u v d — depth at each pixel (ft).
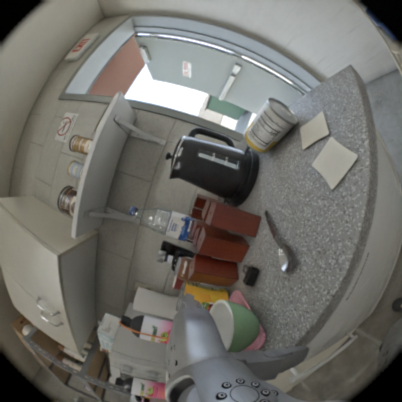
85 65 1.720
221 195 1.348
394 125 0.960
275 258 0.661
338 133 0.430
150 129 2.043
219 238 0.914
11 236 0.844
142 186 2.081
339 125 0.422
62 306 1.006
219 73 3.862
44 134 1.705
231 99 5.504
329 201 0.446
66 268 1.163
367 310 0.609
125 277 2.110
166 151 2.098
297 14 0.959
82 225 1.427
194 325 0.299
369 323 0.701
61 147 1.814
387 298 0.641
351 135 0.357
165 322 0.718
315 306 0.324
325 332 0.417
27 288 0.889
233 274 0.928
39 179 1.758
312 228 0.499
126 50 3.270
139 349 1.079
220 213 0.885
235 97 5.207
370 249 0.409
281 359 0.193
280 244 0.632
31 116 1.559
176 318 0.365
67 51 1.479
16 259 0.860
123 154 2.011
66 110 1.759
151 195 2.106
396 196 0.490
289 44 1.920
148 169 2.079
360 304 0.489
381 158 0.396
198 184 1.304
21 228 0.890
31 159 1.679
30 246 0.924
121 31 1.827
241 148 1.821
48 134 1.727
